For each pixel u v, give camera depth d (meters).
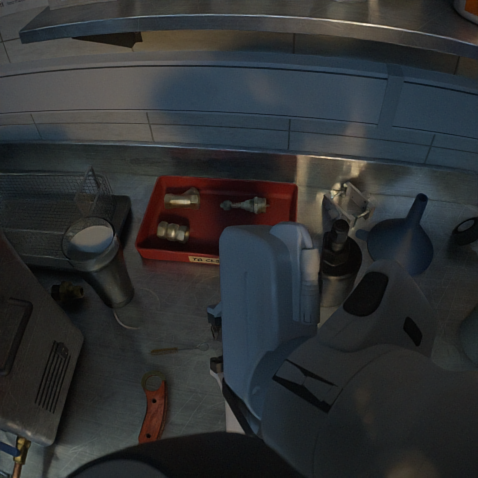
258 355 0.248
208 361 0.581
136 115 0.711
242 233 0.268
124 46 0.545
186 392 0.554
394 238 0.640
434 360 0.559
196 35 0.570
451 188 0.712
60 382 0.518
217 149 0.732
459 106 0.551
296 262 0.239
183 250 0.696
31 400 0.443
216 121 0.700
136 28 0.363
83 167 0.818
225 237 0.287
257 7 0.350
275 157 0.726
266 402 0.202
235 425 0.292
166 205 0.734
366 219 0.723
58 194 0.744
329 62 0.558
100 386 0.561
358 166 0.712
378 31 0.331
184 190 0.777
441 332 0.586
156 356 0.588
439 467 0.113
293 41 0.557
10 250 0.401
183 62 0.577
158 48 0.595
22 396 0.423
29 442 0.467
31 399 0.443
